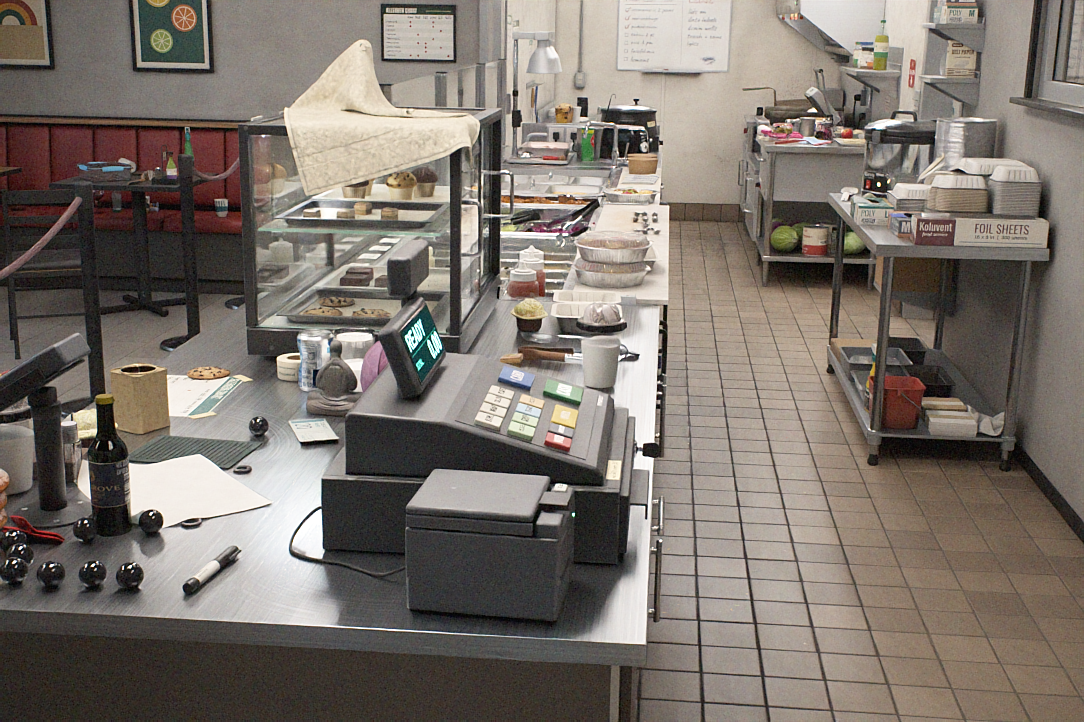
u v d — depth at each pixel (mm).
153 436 2357
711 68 11134
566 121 9847
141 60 8227
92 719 1696
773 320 7657
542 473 1818
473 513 1624
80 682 1684
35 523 1936
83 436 2221
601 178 6358
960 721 3273
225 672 1662
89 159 8309
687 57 11131
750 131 10467
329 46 8109
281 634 1641
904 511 4675
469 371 2074
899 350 6061
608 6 11102
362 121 2878
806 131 9067
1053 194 4910
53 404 1937
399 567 1810
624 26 11119
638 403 2607
